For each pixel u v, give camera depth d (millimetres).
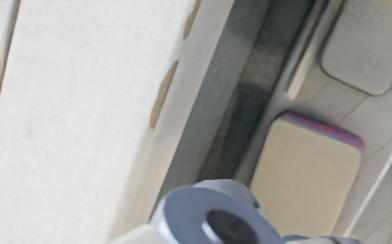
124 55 130
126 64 131
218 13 130
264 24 341
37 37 142
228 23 271
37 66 144
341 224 346
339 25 307
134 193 142
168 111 133
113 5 129
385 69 301
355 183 336
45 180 153
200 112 306
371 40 300
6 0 144
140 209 152
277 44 340
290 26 334
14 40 147
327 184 311
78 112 141
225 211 52
